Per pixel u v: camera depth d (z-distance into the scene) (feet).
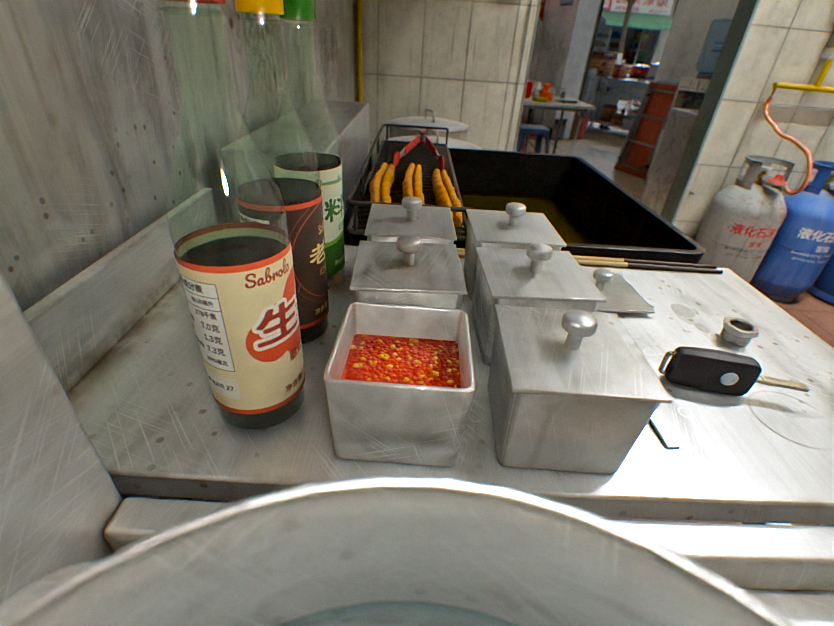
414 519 0.395
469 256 1.592
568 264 1.281
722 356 1.161
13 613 0.281
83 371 1.114
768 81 6.263
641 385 0.829
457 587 0.459
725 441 1.054
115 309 1.227
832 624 0.782
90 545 0.728
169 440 0.963
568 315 0.889
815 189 6.402
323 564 0.421
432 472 0.933
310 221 1.096
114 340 1.230
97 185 1.250
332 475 0.912
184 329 1.321
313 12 1.160
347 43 5.380
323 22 4.003
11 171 0.971
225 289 0.777
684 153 7.199
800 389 1.147
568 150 17.252
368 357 1.016
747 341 1.399
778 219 6.310
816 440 1.071
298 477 0.903
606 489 0.919
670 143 8.163
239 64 2.193
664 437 1.041
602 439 0.880
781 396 1.209
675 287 1.755
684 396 1.188
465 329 0.979
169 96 1.589
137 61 1.392
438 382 0.956
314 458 0.946
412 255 1.198
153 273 1.404
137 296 1.326
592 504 0.917
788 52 6.052
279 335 0.887
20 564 0.588
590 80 20.629
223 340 0.840
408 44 6.102
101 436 0.960
